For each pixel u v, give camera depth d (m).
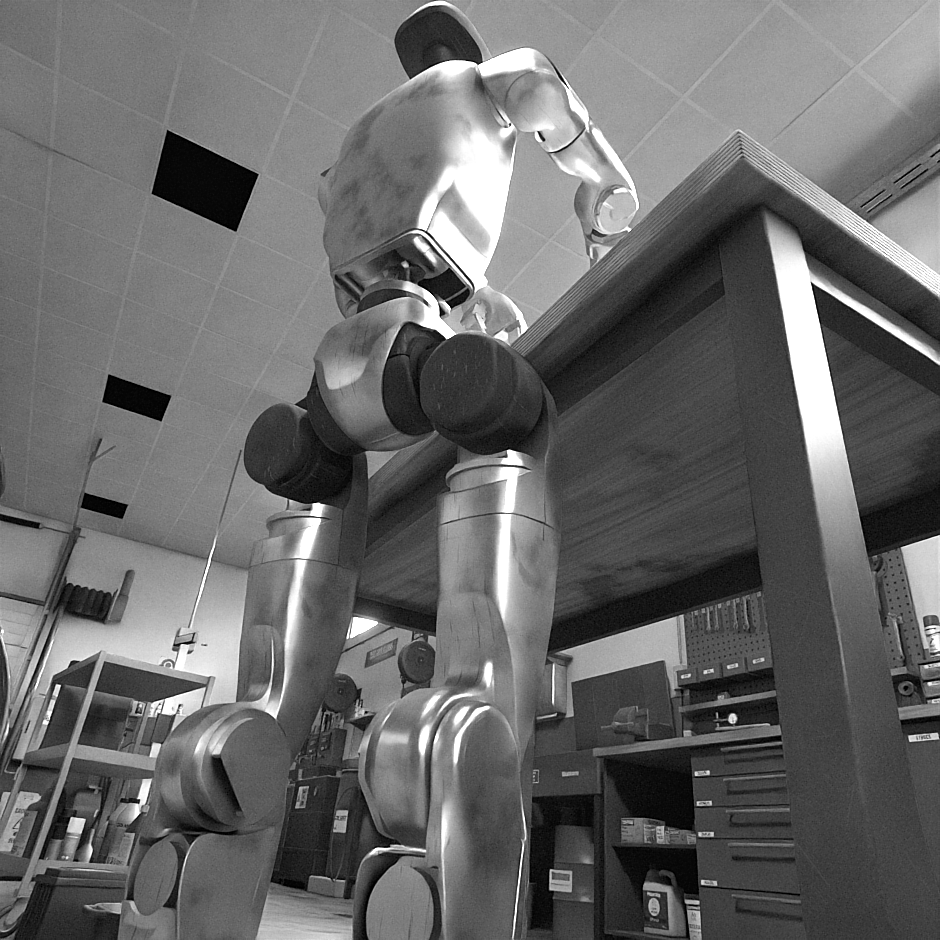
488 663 0.511
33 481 8.776
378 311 0.673
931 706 2.329
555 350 0.808
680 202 0.639
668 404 0.880
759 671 3.607
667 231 0.650
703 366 0.811
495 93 0.804
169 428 7.358
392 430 0.658
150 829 0.552
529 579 0.541
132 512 9.343
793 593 0.460
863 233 0.652
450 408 0.584
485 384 0.570
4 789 8.359
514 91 0.797
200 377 6.503
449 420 0.583
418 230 0.707
